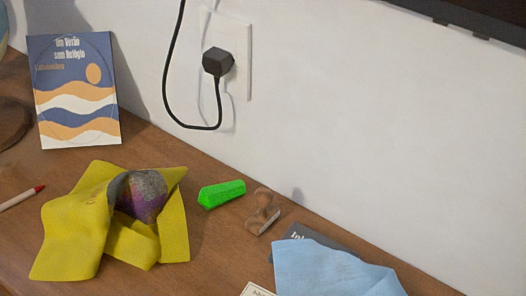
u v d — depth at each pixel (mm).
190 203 771
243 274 684
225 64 657
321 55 587
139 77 845
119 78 885
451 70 500
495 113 498
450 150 556
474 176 557
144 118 914
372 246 726
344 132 637
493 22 377
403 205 650
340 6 533
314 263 677
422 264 694
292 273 668
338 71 586
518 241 572
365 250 720
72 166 818
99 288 658
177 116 845
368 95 580
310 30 576
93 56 810
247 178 814
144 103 884
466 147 541
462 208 594
